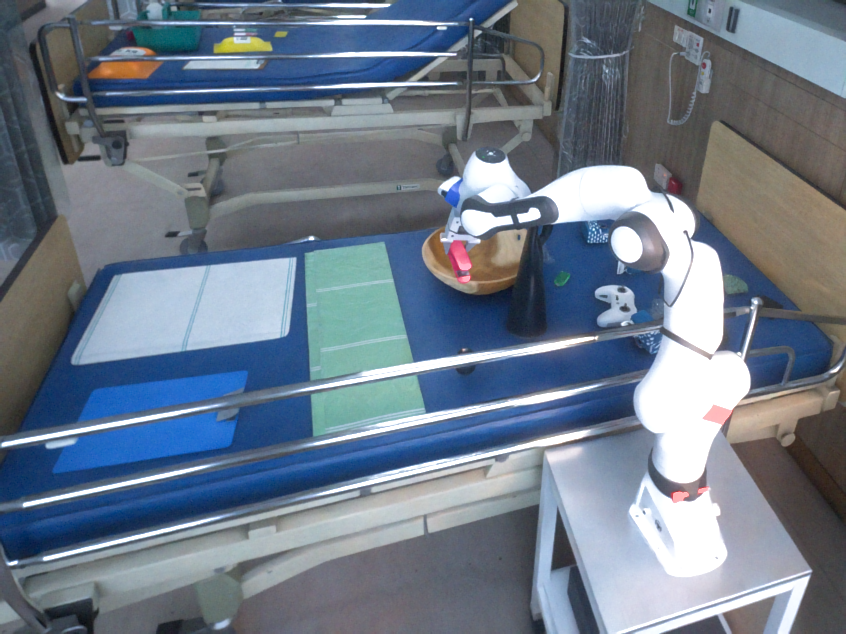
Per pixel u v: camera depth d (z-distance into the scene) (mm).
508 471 1608
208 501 1308
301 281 1899
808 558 2045
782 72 2294
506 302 1893
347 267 1961
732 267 2170
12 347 1510
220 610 1546
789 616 1365
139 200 3607
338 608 1789
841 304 1930
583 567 1281
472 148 4633
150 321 1683
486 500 1747
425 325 1771
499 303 1886
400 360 1626
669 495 1308
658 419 1182
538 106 3364
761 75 2408
